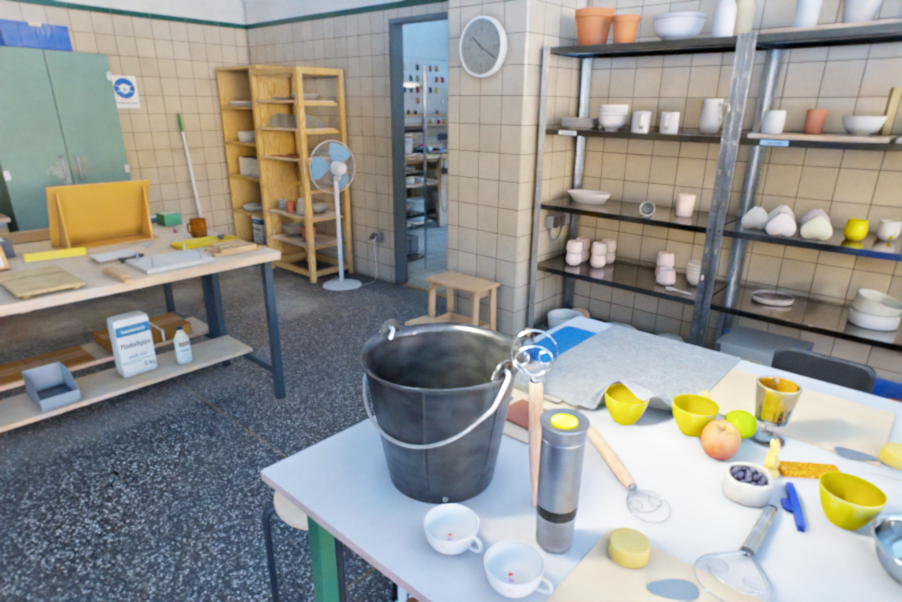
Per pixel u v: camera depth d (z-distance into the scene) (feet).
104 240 9.636
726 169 8.371
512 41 9.796
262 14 17.334
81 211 9.153
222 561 6.448
